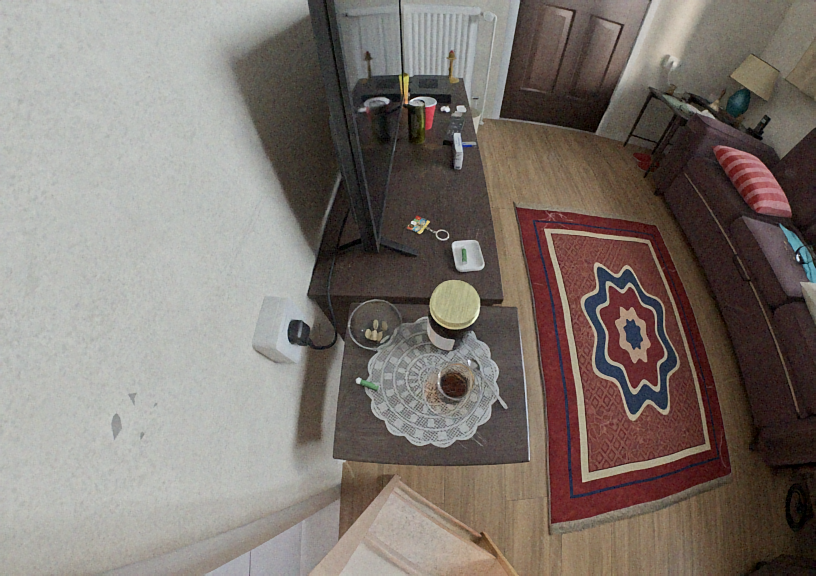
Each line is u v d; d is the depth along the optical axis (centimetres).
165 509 17.0
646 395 86.2
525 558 63.5
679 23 90.6
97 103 10.8
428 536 53.0
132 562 11.6
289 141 43.1
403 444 43.9
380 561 28.2
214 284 28.3
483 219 66.2
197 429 23.9
